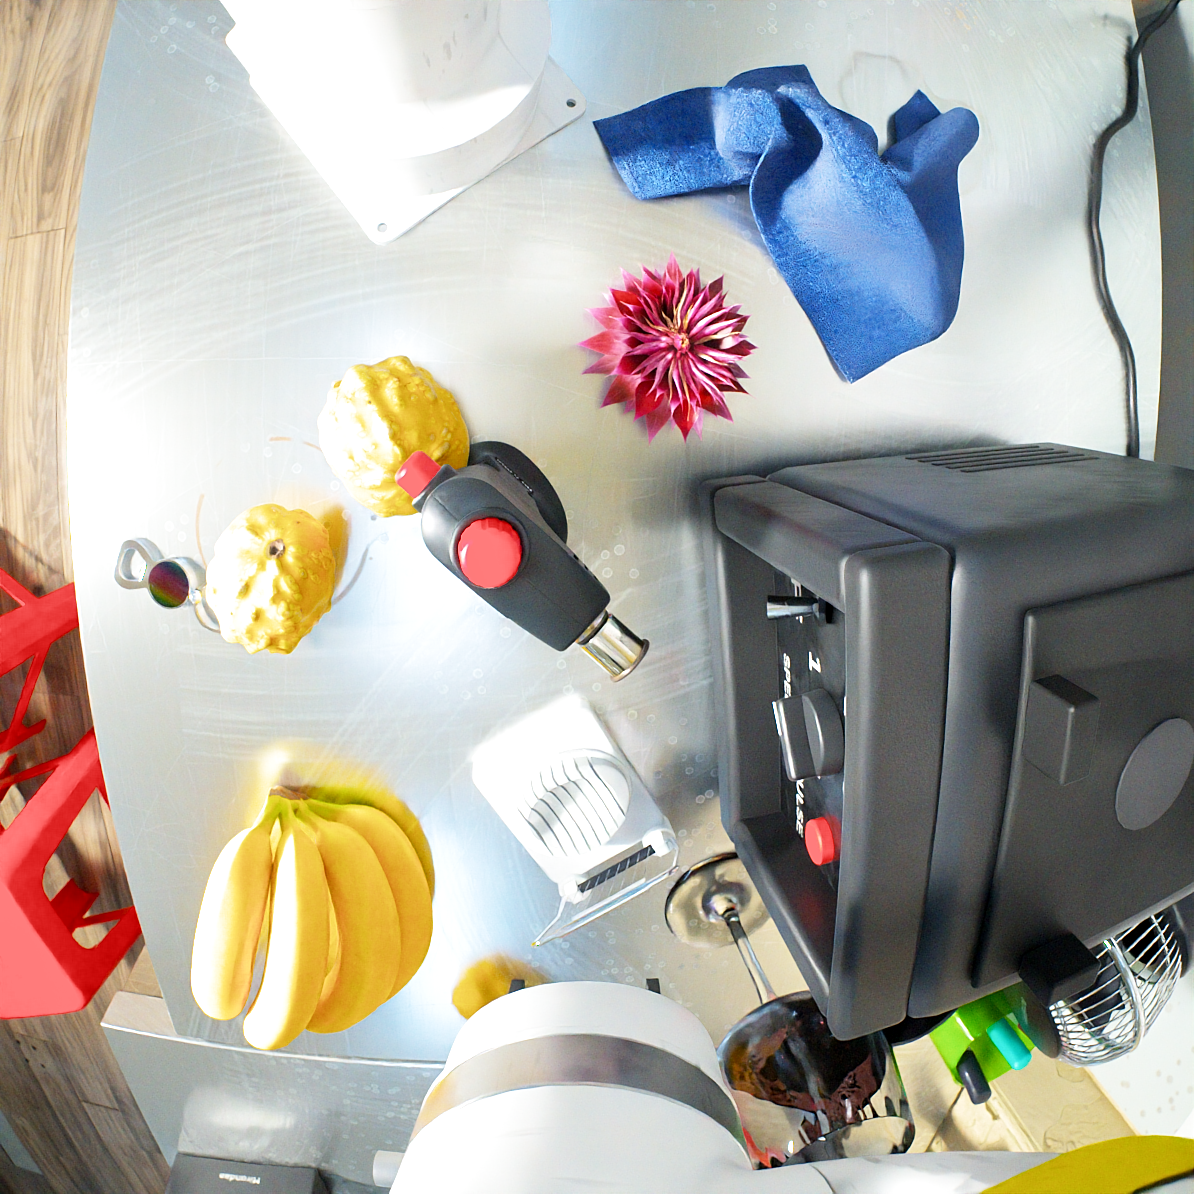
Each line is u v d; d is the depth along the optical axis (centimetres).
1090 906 24.8
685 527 40.9
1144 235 39.2
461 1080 14.0
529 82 27.6
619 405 38.9
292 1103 48.8
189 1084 47.7
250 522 33.5
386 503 32.9
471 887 44.9
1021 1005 36.5
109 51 30.3
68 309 103.2
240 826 42.4
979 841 23.5
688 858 46.0
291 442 37.5
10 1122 146.6
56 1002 84.6
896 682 22.1
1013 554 21.3
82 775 105.8
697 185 34.8
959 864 23.8
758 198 34.8
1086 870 24.1
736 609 37.8
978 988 25.0
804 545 25.5
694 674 43.0
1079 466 30.6
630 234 36.8
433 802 43.2
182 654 39.5
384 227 35.4
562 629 27.5
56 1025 137.3
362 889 37.7
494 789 41.9
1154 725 22.8
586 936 46.8
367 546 39.3
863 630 21.9
